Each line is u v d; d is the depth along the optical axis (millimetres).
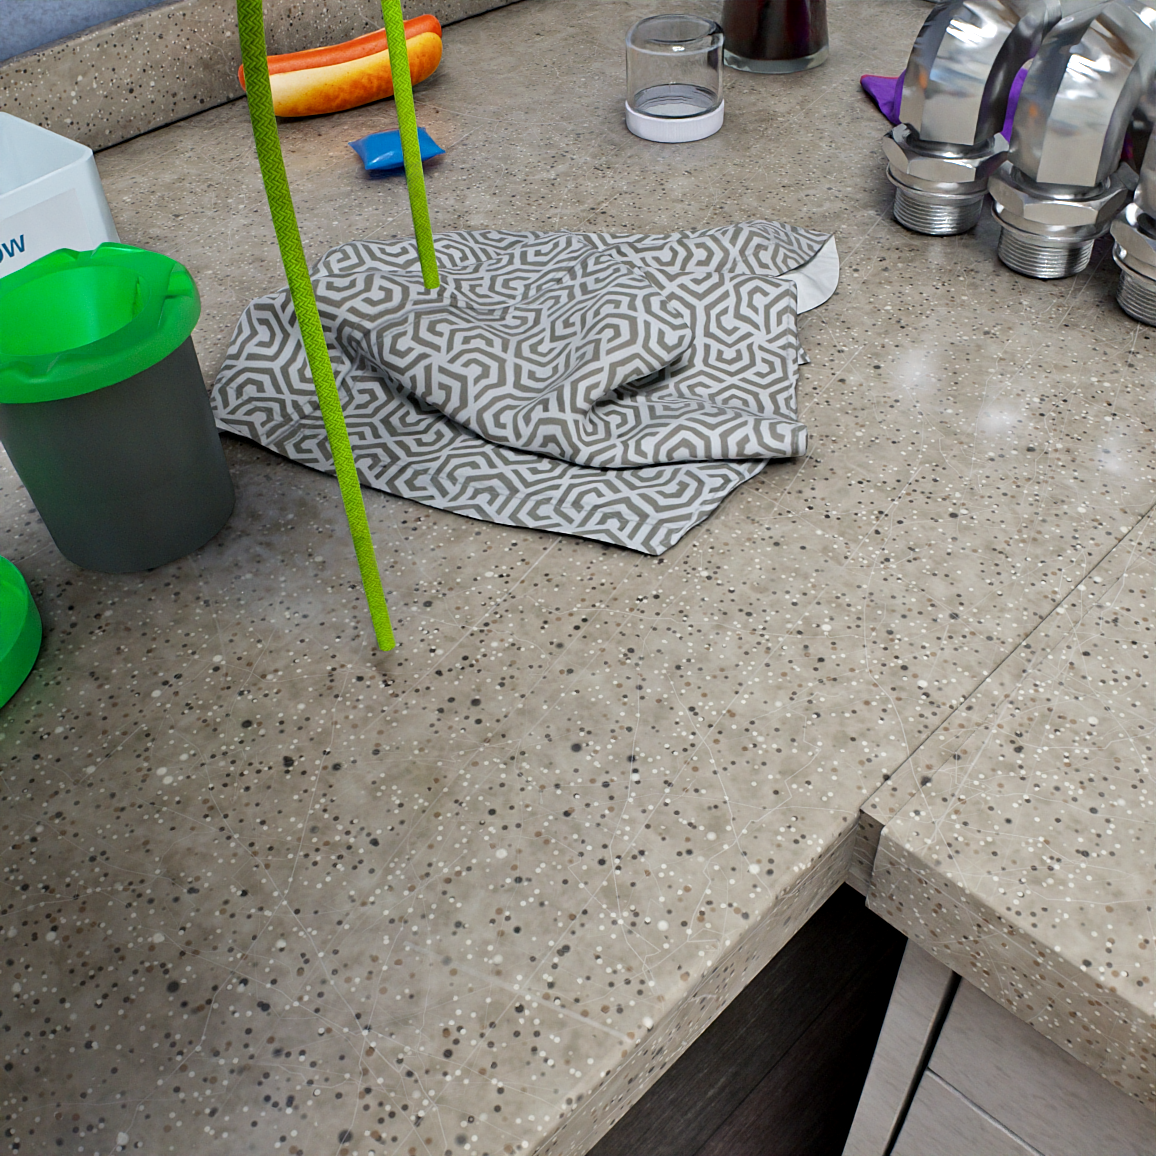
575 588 383
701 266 504
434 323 449
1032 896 294
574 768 328
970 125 509
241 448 447
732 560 390
